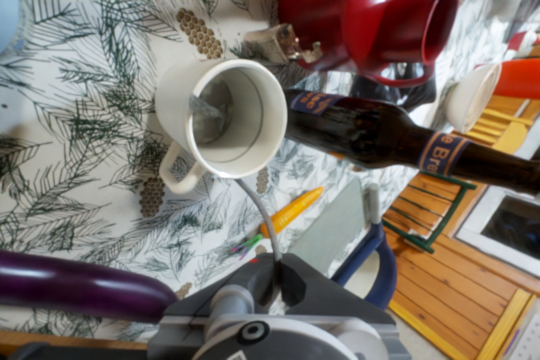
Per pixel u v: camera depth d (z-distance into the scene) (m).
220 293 0.078
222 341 0.053
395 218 1.384
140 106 0.187
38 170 0.164
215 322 0.063
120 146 0.189
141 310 0.222
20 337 0.205
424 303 1.087
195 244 0.287
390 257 0.783
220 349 0.050
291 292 0.129
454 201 1.102
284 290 0.136
